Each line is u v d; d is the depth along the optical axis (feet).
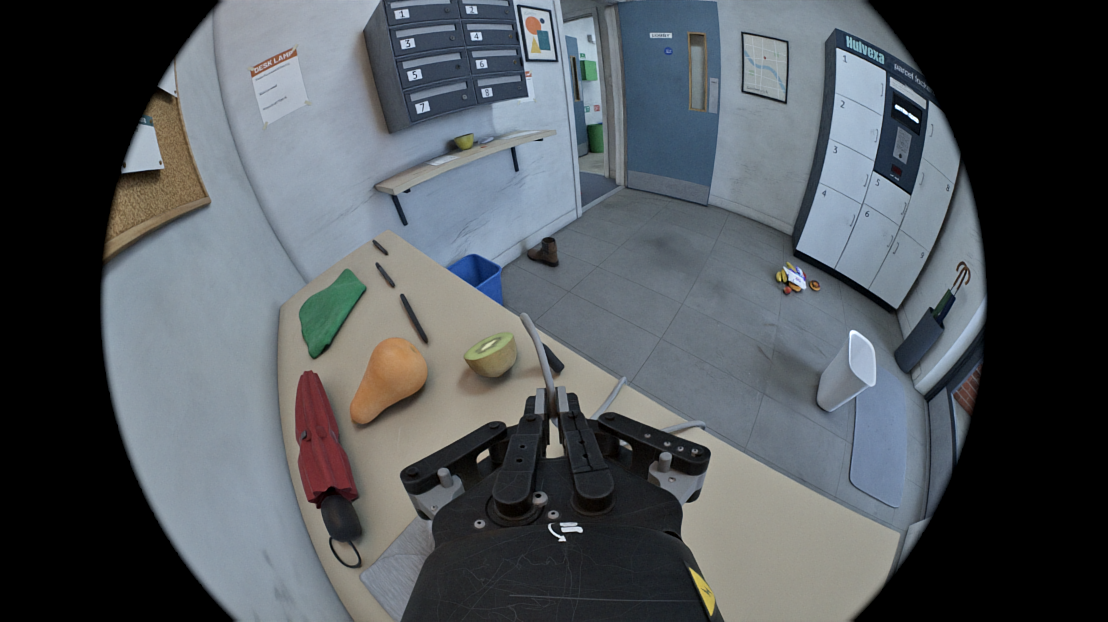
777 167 5.030
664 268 5.277
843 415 2.140
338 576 0.356
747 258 5.205
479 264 5.041
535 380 0.895
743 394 3.032
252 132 1.424
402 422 0.811
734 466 0.555
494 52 2.596
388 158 3.174
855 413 2.036
